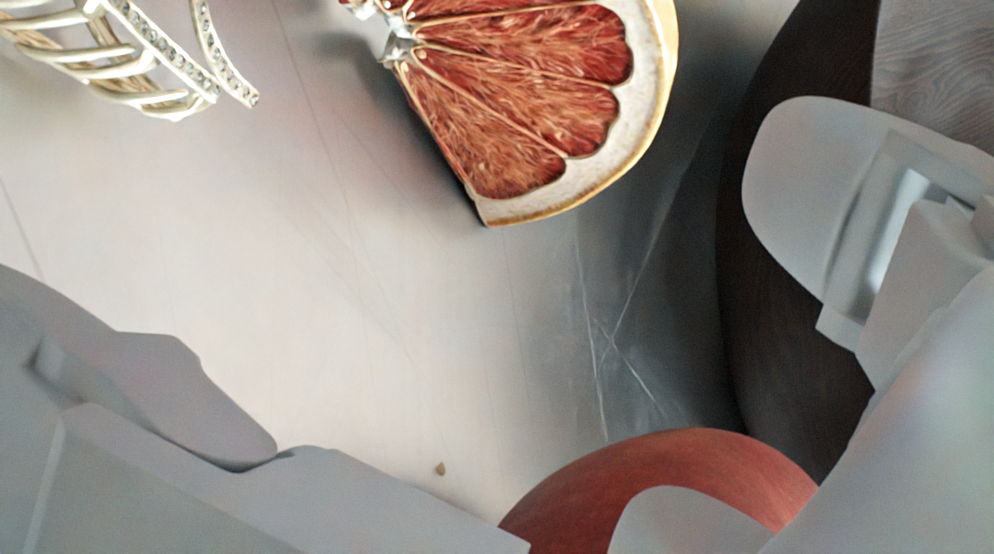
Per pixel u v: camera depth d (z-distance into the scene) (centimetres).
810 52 43.3
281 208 33.7
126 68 28.1
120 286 30.3
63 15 27.1
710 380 45.7
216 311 32.0
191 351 20.2
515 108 35.9
